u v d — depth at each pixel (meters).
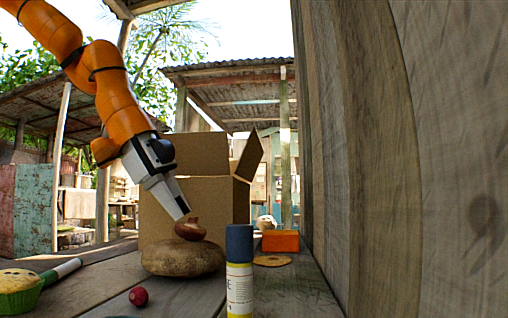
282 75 2.382
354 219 0.247
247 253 0.231
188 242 0.377
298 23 0.781
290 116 4.443
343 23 0.251
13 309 0.163
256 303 0.276
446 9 0.081
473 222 0.076
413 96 0.122
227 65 2.472
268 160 5.385
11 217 2.482
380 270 0.169
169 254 0.340
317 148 0.510
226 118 4.472
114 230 6.410
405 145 0.136
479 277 0.068
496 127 0.064
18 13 0.296
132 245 0.597
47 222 2.397
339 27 0.270
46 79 2.715
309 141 0.647
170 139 0.532
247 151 0.586
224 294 0.306
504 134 0.060
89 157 15.807
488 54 0.063
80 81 0.372
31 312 0.180
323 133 0.434
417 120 0.120
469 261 0.076
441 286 0.092
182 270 0.337
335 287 0.320
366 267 0.202
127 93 0.373
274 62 2.418
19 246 2.410
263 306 0.267
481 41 0.065
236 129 5.404
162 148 0.363
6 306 0.158
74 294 0.248
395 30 0.137
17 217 2.456
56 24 0.318
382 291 0.161
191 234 0.362
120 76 0.373
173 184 0.397
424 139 0.114
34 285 0.191
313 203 0.586
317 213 0.517
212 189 0.543
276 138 5.435
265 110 4.046
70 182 4.969
